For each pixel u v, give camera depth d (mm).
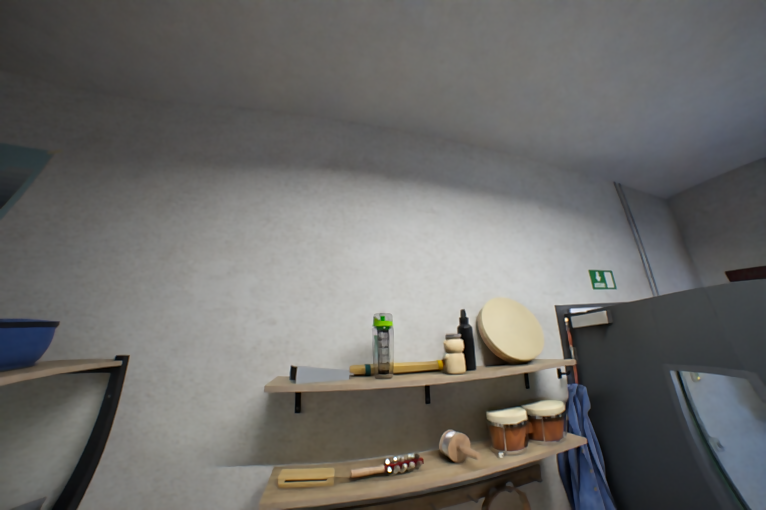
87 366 694
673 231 2324
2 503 693
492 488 1017
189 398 891
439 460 953
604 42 1076
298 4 948
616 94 1350
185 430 848
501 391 1241
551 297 1535
